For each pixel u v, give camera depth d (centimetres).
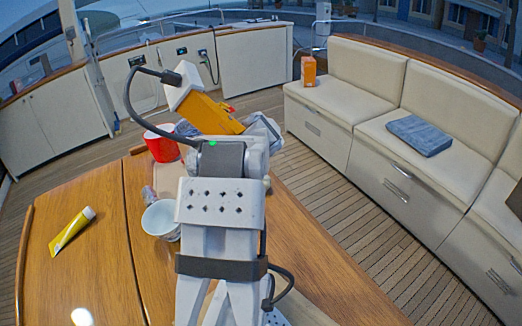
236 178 13.9
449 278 93.6
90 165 181.5
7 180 159.1
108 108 228.7
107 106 225.9
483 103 86.8
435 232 98.9
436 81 107.6
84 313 29.7
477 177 85.8
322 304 32.9
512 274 59.1
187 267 12.7
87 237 42.9
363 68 153.0
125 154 191.5
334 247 44.0
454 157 98.3
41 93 148.3
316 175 161.1
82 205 50.5
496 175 85.8
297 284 35.9
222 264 12.6
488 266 72.0
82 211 44.6
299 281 36.3
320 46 456.5
